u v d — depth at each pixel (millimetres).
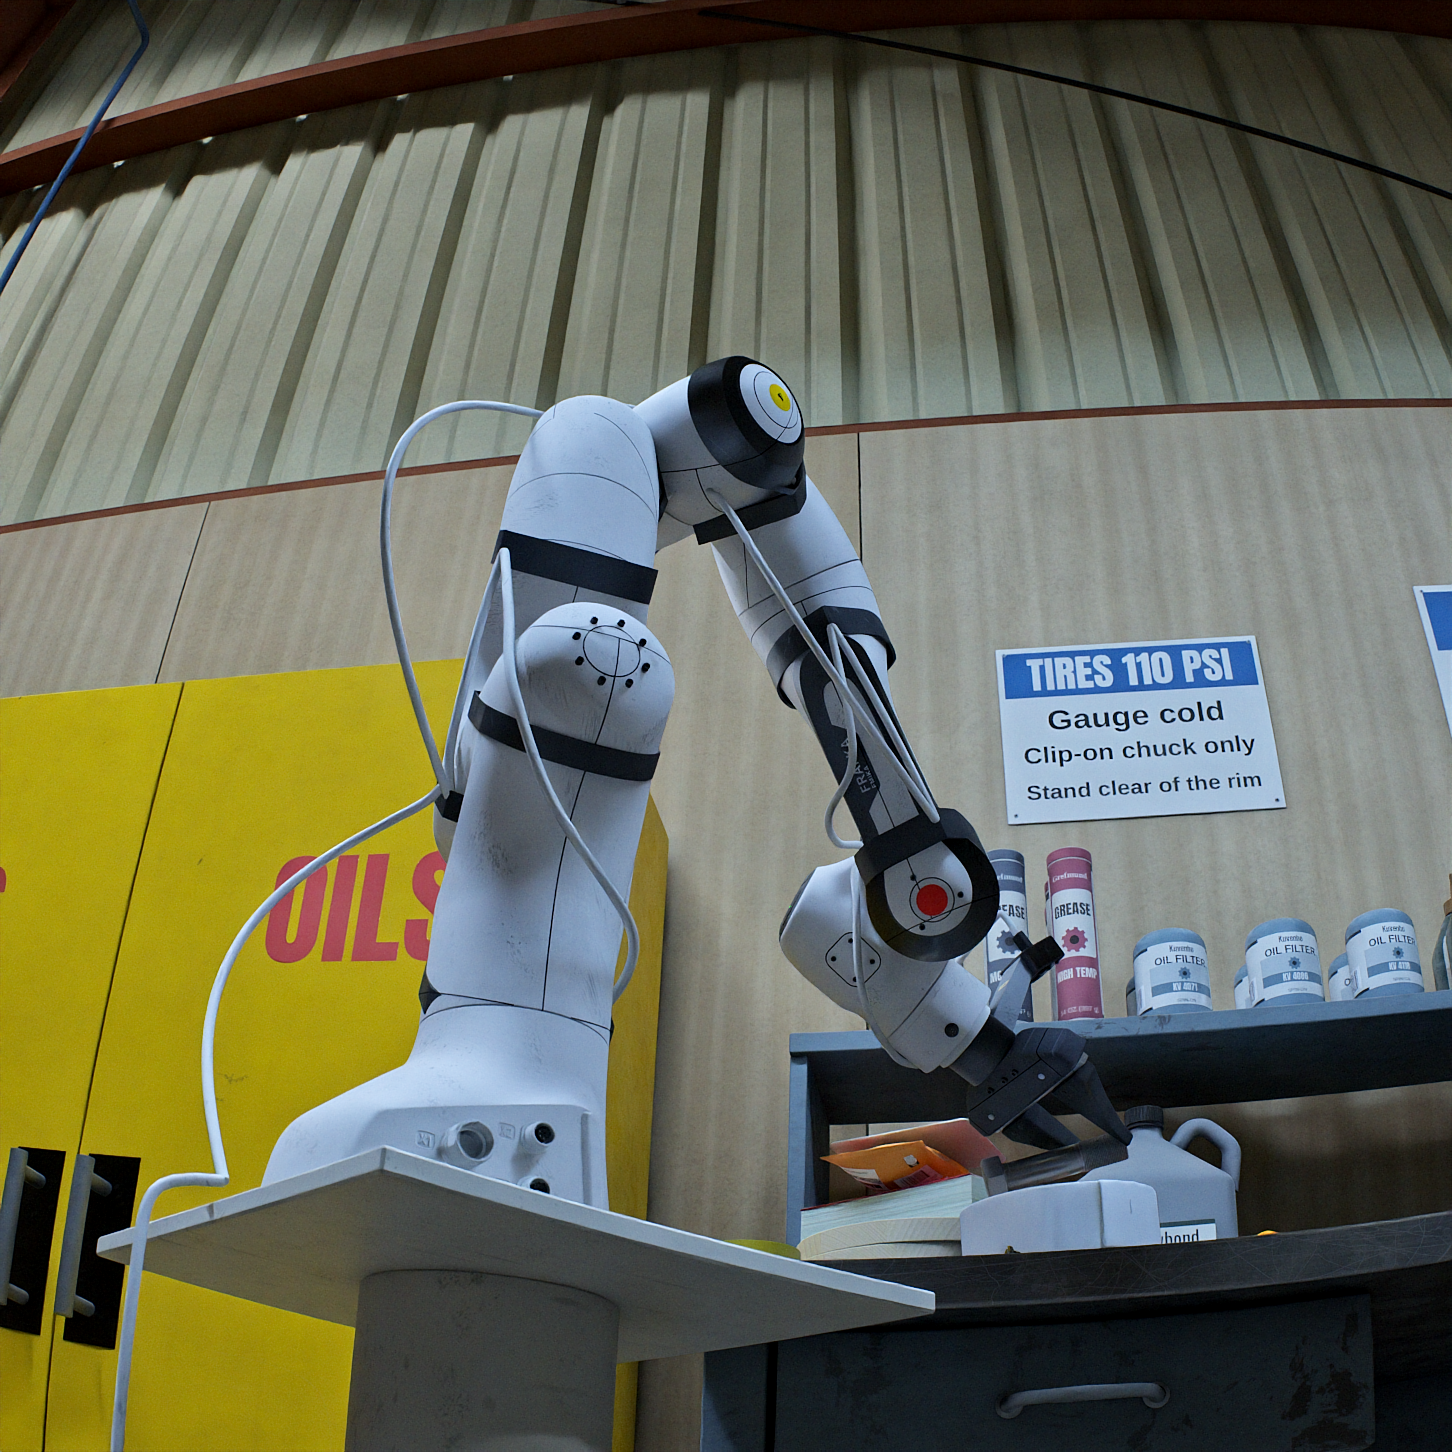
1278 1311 1031
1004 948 1743
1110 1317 1070
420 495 2674
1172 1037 1632
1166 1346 1035
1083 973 1715
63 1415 1361
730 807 2217
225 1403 1355
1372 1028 1614
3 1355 1406
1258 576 2284
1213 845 2053
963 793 2165
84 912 1706
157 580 2682
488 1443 678
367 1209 635
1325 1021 1596
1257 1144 1813
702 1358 1789
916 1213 1353
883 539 2442
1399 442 2387
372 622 2528
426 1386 692
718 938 2106
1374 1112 1803
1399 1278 1010
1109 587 2319
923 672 2289
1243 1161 1805
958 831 1136
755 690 2322
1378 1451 1474
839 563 1213
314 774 1758
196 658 2557
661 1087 1999
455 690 1790
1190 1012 1633
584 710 858
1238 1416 993
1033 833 2112
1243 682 2182
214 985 843
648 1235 663
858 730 1154
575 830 837
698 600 2436
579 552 991
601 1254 677
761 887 2138
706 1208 1897
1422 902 1946
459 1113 753
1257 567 2294
